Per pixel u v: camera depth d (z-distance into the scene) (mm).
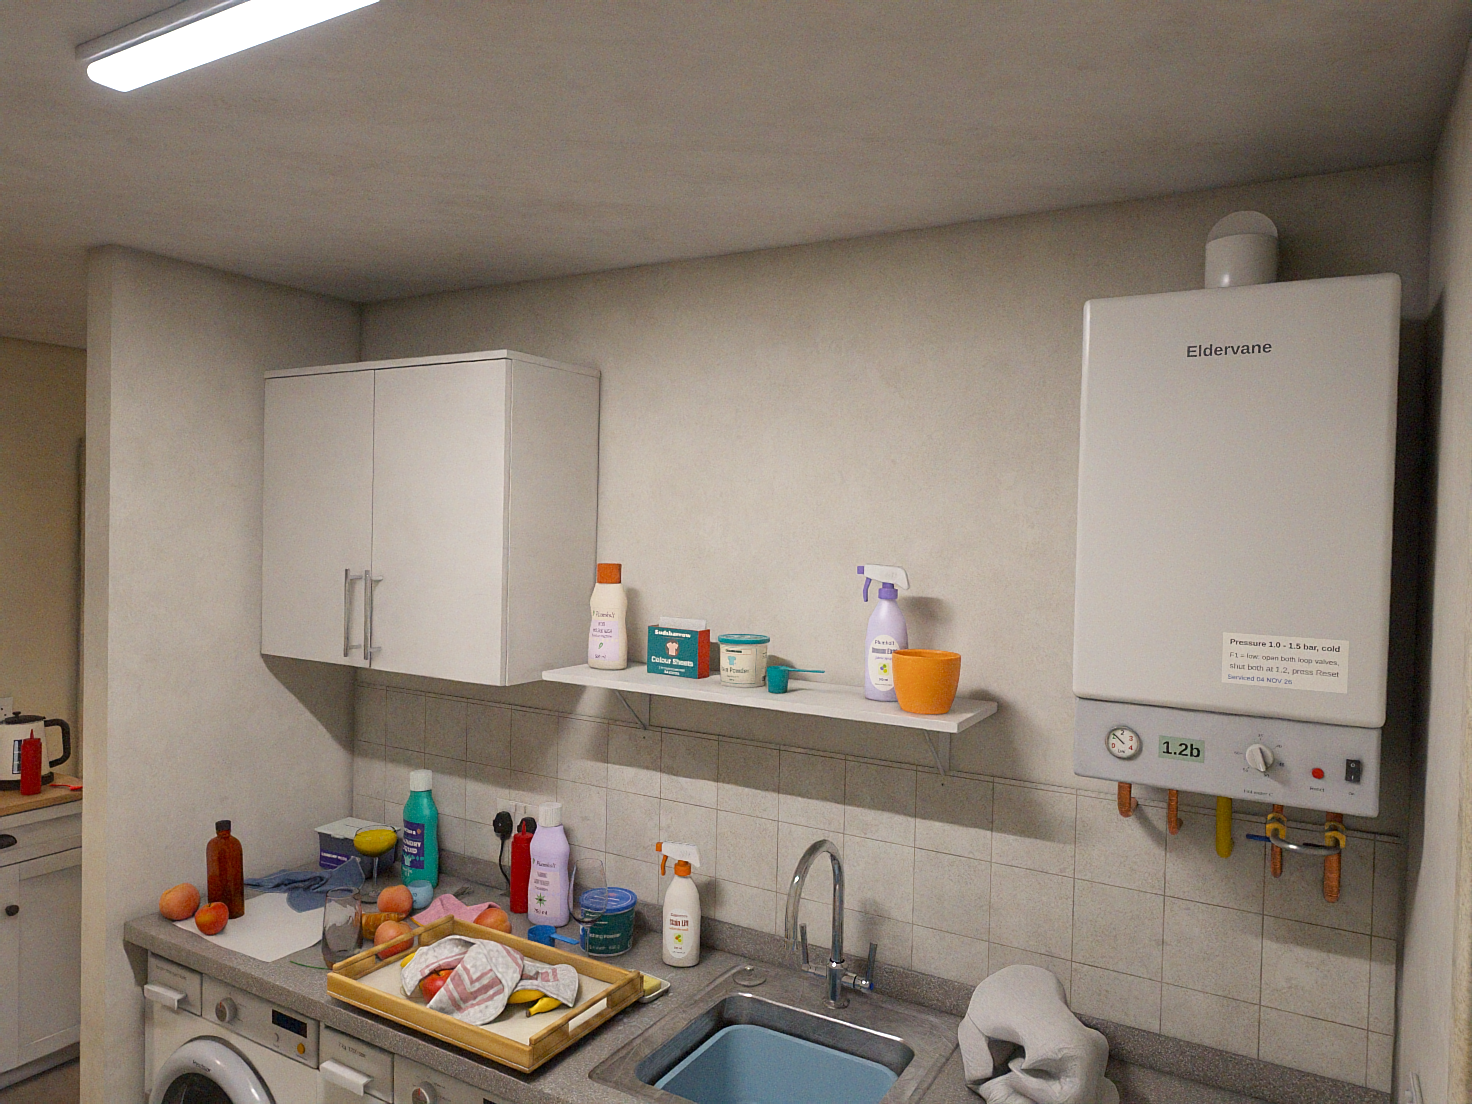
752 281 2108
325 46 1228
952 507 1892
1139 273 1722
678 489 2206
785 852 2069
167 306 2274
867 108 1373
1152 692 1434
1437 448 1324
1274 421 1354
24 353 3440
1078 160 1548
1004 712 1845
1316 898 1588
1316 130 1413
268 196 1816
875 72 1264
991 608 1856
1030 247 1815
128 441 2208
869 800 1974
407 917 2276
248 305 2445
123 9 1148
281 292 2521
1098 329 1468
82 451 3594
